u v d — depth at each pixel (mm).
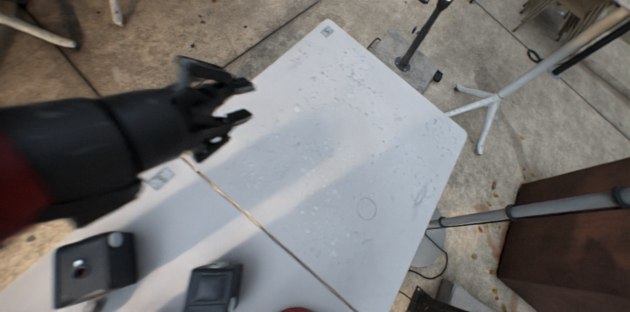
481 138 1760
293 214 617
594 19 2169
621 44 3004
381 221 671
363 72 852
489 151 1877
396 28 2119
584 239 1175
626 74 2754
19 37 1293
